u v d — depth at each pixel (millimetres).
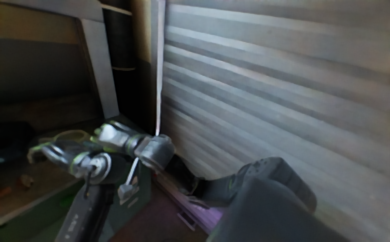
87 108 781
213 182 398
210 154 745
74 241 237
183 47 605
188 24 557
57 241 242
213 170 765
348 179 425
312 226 132
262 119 518
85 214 253
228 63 518
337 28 336
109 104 712
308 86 403
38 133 568
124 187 276
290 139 481
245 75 492
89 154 316
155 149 280
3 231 359
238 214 128
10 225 366
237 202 142
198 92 650
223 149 675
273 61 427
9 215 343
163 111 846
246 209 133
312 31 360
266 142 537
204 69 580
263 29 419
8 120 590
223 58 518
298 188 211
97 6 505
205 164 788
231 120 593
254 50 448
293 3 362
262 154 557
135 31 811
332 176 445
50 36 748
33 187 401
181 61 635
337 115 385
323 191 475
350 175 418
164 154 284
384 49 305
